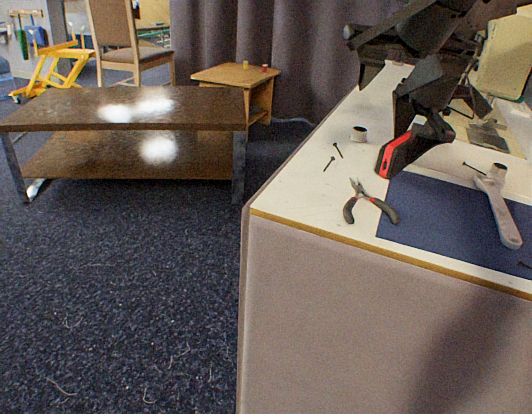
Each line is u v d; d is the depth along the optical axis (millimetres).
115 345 1136
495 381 425
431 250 405
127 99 1835
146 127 1586
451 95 487
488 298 370
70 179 1977
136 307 1279
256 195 495
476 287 370
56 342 1116
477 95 487
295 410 661
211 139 2134
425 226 445
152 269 1447
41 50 2655
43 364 1042
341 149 620
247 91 2298
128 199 1848
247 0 2448
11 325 1145
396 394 517
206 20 2684
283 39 2526
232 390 1046
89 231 1611
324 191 500
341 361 526
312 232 439
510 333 380
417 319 427
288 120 2935
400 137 549
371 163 584
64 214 1702
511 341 385
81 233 1594
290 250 454
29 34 3301
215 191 1966
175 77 3126
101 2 2296
